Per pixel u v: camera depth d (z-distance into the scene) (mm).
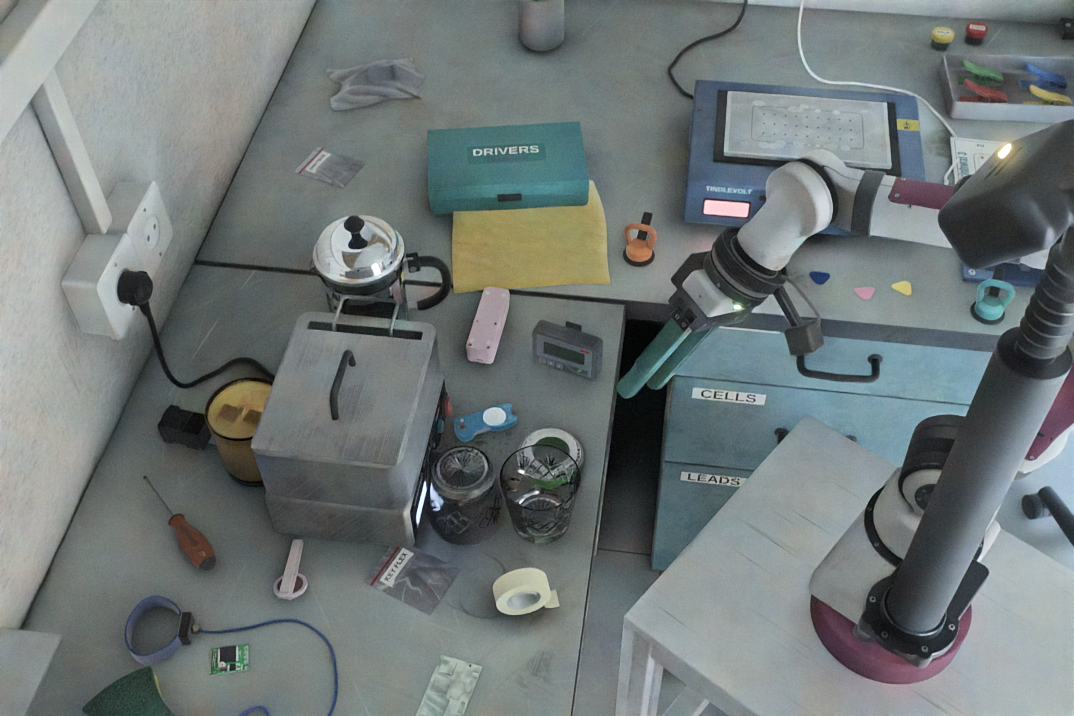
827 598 1178
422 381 1180
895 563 1175
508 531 1242
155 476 1296
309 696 1125
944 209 764
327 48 1815
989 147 1627
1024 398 841
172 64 1400
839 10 1859
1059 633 1326
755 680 1295
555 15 1759
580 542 1232
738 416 1660
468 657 1149
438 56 1796
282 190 1601
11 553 1151
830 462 1484
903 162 1499
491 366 1391
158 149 1385
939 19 1838
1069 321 793
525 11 1758
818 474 1472
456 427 1320
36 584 1205
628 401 2353
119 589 1204
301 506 1185
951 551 999
